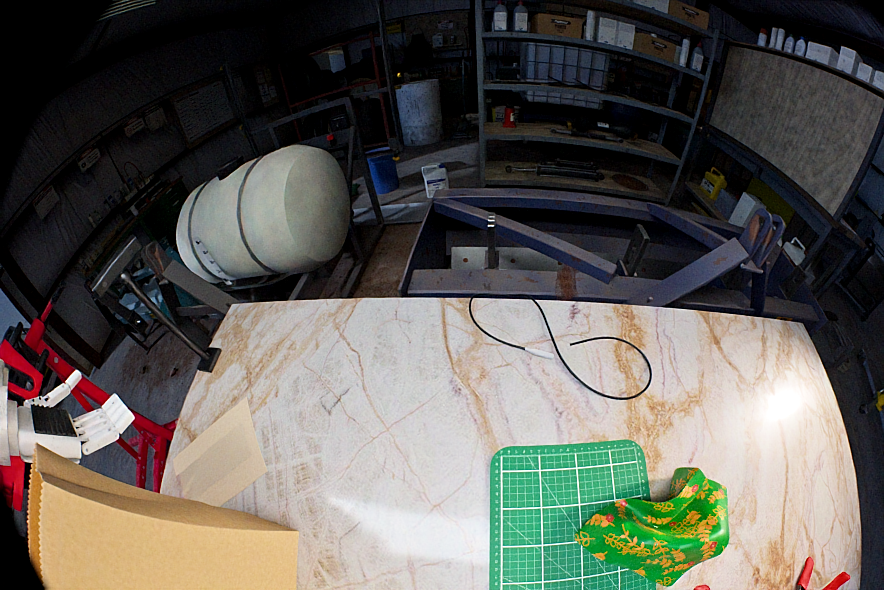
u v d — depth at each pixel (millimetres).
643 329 468
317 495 314
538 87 1398
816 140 604
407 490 327
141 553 57
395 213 2006
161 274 532
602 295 751
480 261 1326
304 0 1889
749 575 205
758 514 259
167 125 1475
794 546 203
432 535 295
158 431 710
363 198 2228
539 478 334
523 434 371
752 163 1272
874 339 1248
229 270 889
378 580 255
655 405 385
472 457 354
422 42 3298
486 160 2336
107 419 109
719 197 1803
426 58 3596
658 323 475
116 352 1303
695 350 440
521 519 304
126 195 1245
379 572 262
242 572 158
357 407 393
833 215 669
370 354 446
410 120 2789
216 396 392
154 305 276
